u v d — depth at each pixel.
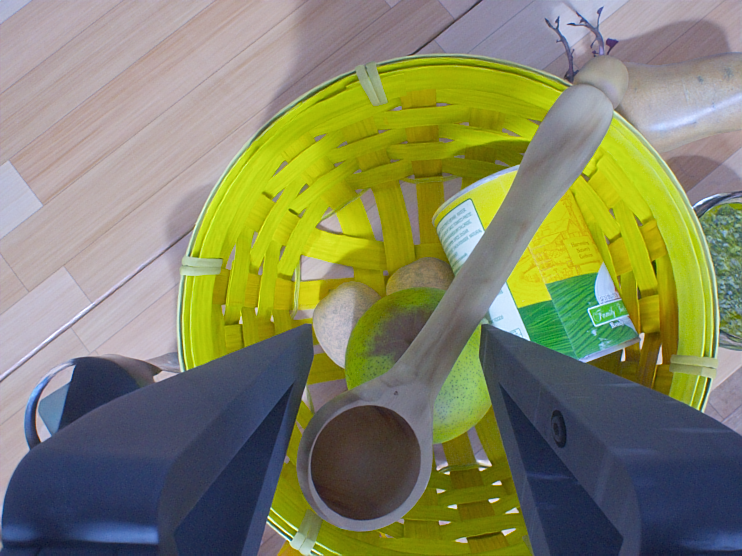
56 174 0.378
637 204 0.286
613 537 0.102
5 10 0.390
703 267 0.256
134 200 0.375
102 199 0.376
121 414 0.086
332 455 0.142
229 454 0.092
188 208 0.374
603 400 0.092
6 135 0.382
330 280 0.366
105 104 0.382
